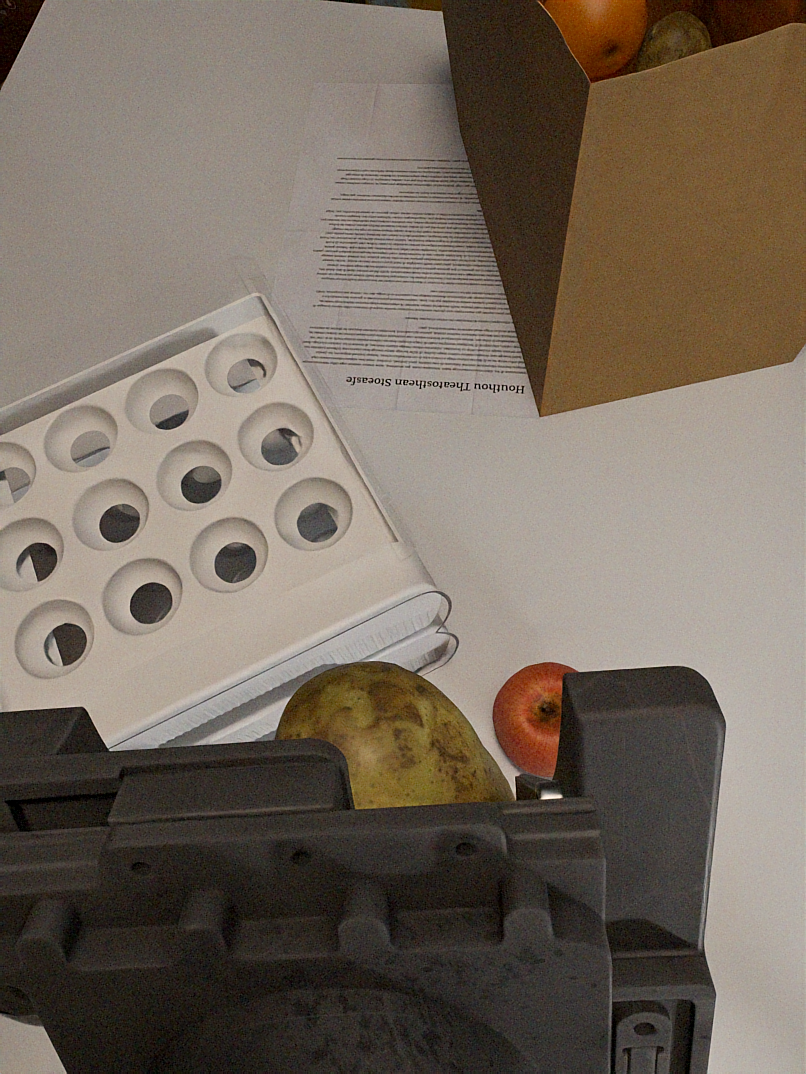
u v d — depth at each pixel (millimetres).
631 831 134
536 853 112
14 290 703
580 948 111
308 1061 108
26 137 758
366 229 692
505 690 510
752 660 550
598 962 113
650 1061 153
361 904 110
